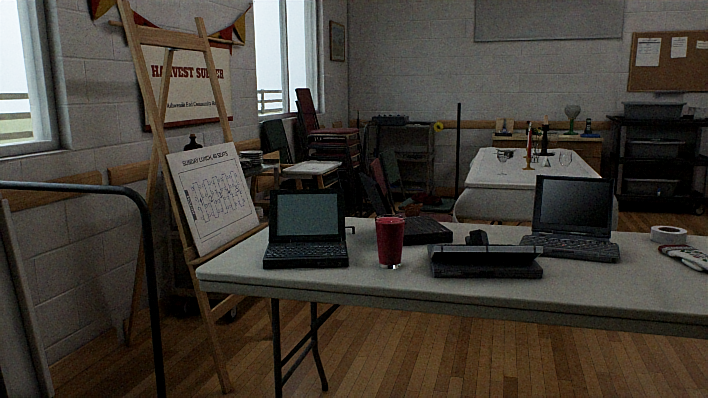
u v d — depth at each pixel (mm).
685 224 5070
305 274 1544
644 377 2411
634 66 5684
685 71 5575
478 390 2317
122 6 2064
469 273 1508
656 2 5529
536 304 1347
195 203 2267
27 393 1841
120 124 2688
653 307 1296
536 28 5843
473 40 6045
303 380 2407
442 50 6149
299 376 2440
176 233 2994
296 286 1506
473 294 1388
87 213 2501
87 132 2478
